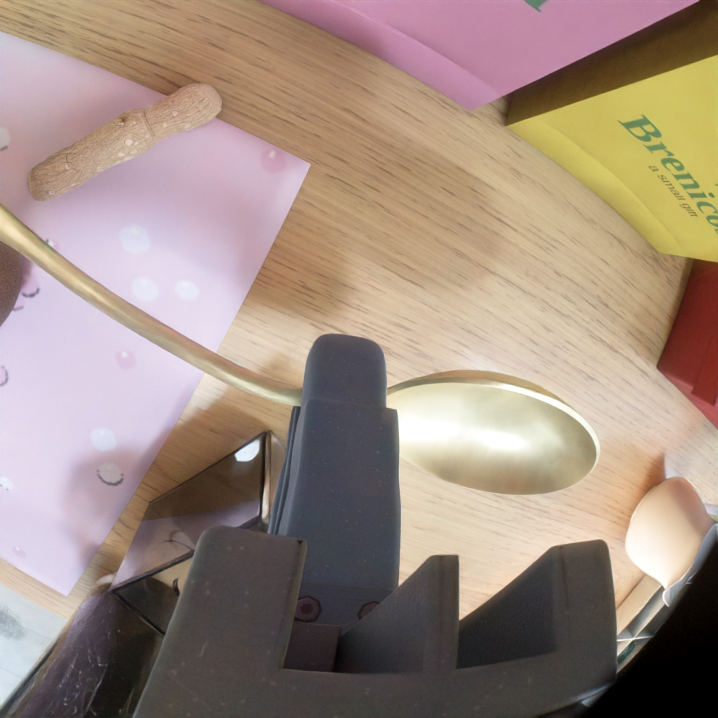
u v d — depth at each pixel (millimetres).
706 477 144
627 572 166
